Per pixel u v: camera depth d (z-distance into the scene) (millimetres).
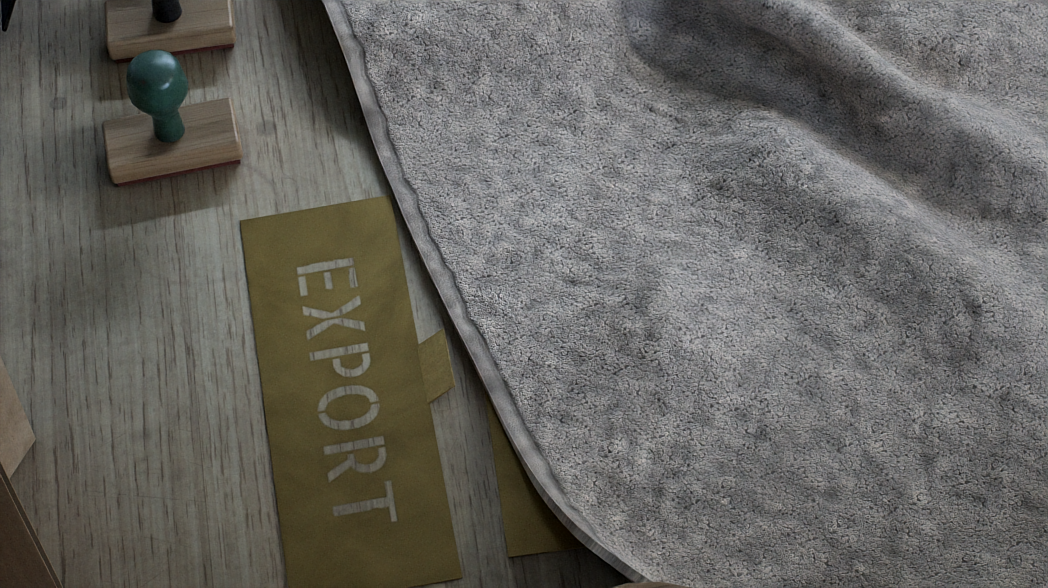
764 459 861
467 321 908
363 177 963
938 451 860
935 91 941
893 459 858
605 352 892
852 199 916
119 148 958
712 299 905
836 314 900
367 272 930
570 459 863
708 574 832
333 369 901
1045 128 956
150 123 966
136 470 877
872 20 976
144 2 1011
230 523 860
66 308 927
